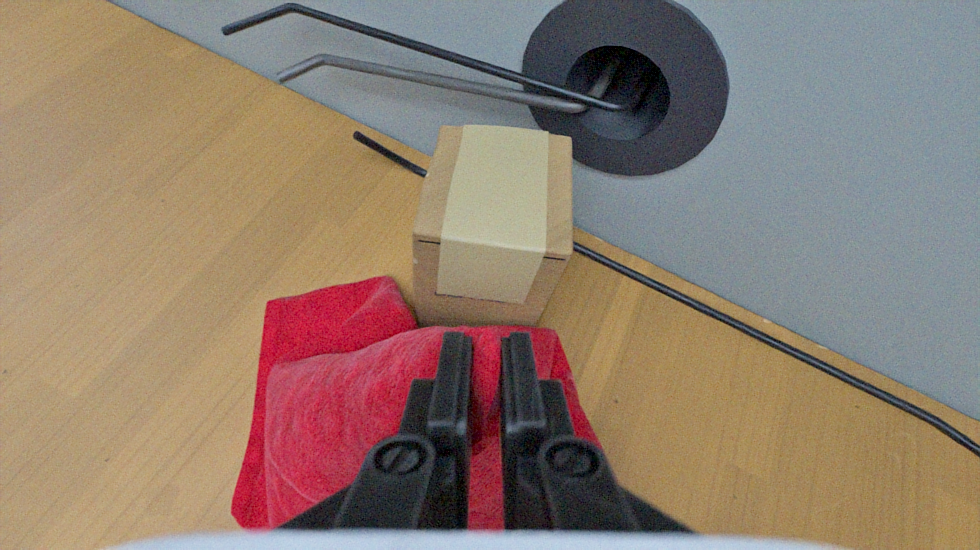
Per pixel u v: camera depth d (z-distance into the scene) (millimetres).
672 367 333
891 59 210
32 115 374
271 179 371
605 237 382
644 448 304
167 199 352
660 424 313
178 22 428
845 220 277
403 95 366
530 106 314
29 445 267
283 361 263
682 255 358
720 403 324
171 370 295
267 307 305
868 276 298
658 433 310
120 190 351
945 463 322
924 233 261
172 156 371
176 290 320
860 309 320
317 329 308
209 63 422
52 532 250
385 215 367
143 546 53
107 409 280
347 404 169
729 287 360
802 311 345
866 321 325
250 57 418
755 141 266
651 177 317
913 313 303
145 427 278
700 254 349
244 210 355
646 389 323
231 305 319
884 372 353
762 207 296
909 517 302
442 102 353
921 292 289
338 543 53
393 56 342
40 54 405
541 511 86
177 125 386
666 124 279
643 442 306
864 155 245
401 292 337
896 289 296
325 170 381
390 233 359
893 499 307
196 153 375
